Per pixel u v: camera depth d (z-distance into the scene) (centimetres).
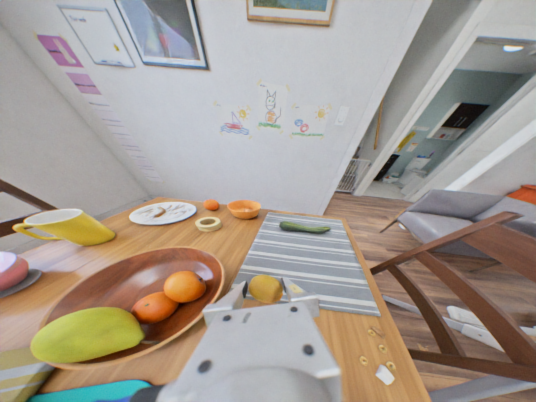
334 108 96.0
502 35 125.6
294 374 5.1
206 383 5.7
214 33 76.4
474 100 281.5
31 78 94.1
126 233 38.1
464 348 78.8
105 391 15.7
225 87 93.5
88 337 13.5
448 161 214.9
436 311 38.6
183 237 38.7
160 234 38.9
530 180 119.5
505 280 124.1
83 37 82.4
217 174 149.6
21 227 27.1
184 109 106.0
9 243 98.7
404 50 73.5
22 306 22.1
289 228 43.0
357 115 97.6
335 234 45.3
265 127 109.5
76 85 101.4
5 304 22.2
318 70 83.0
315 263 34.4
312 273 31.8
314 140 113.1
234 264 32.4
